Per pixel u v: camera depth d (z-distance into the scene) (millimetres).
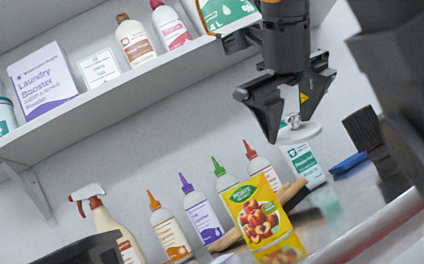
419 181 160
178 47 812
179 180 992
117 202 971
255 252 528
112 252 634
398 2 133
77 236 946
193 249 956
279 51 414
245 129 1030
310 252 376
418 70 131
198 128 1024
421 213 406
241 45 466
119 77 791
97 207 854
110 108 887
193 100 1039
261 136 1028
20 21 949
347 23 1118
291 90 1061
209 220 832
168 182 989
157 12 924
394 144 172
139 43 896
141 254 838
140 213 968
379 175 574
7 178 953
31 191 901
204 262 675
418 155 146
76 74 1038
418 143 148
